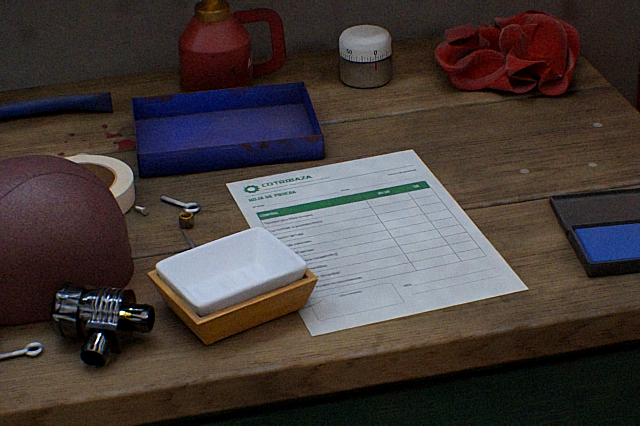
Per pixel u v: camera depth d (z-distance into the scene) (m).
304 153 1.557
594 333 1.308
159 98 1.648
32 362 1.258
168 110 1.658
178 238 1.432
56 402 1.210
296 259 1.298
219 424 1.320
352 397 1.344
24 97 1.725
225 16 1.675
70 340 1.286
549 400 1.400
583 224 1.401
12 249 1.270
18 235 1.271
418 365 1.278
